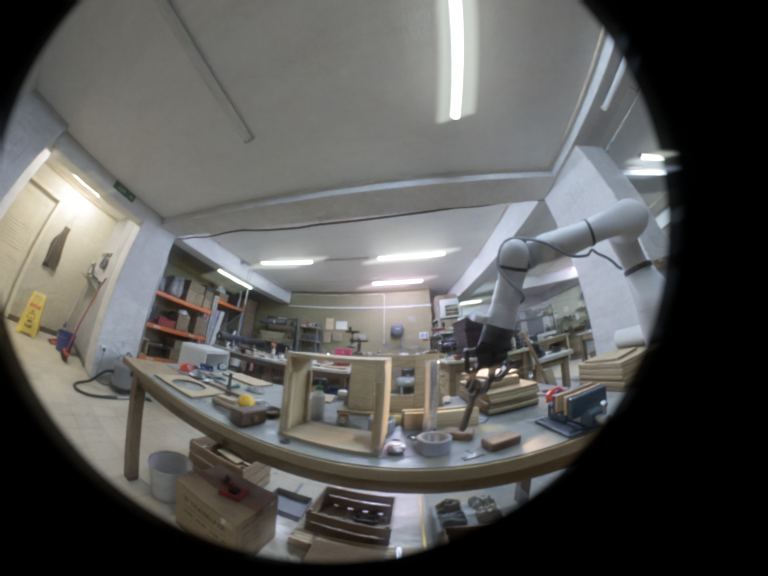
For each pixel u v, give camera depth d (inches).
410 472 10.96
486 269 111.93
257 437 16.89
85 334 55.71
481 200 60.88
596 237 8.63
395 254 135.52
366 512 19.78
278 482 29.72
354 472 12.32
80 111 37.02
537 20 17.05
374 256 140.34
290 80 40.36
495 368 12.17
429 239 115.70
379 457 14.23
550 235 12.10
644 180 27.53
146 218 87.80
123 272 71.53
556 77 24.79
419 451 14.18
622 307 18.40
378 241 122.25
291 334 196.75
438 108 42.14
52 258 57.71
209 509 10.91
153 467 16.98
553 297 232.19
